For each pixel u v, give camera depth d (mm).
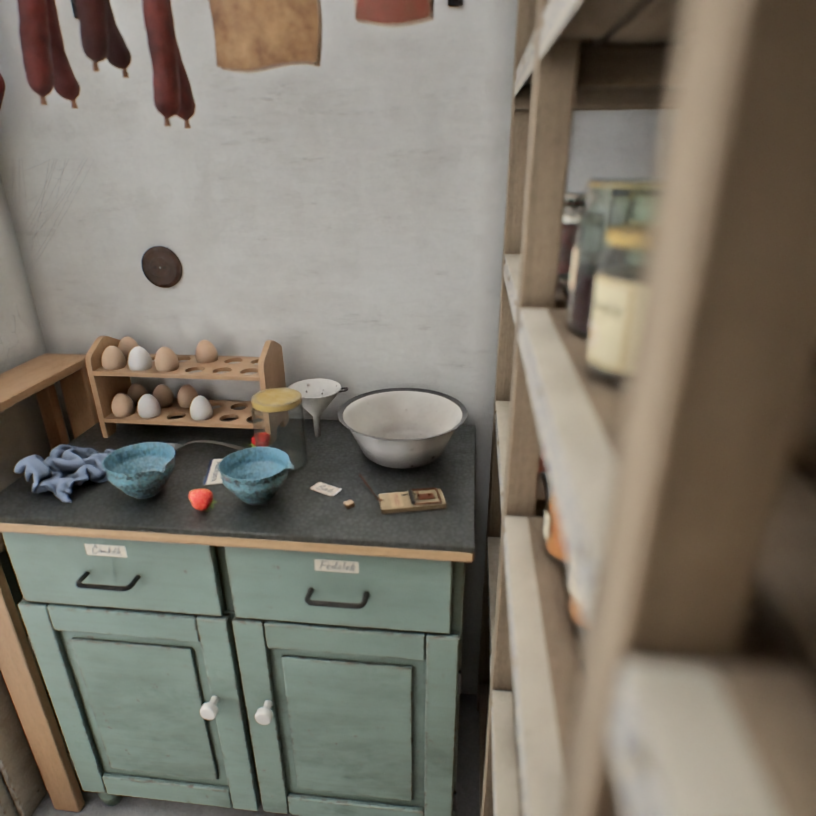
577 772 262
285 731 1086
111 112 1053
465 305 1122
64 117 1065
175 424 1145
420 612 924
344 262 1115
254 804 1166
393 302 1135
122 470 985
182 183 1089
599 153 993
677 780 162
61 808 1257
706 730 176
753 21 130
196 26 984
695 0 153
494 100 979
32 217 1147
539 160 602
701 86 147
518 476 752
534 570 671
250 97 1018
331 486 998
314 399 1094
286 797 1149
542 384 442
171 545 926
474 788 1301
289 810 1164
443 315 1135
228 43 788
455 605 934
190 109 875
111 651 1041
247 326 1189
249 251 1127
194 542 896
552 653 559
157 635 1006
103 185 1107
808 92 134
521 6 881
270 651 1008
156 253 1138
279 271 1136
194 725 1096
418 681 997
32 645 1053
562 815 293
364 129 1019
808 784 161
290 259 1124
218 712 1068
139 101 1041
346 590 923
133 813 1255
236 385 1245
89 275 1182
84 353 1254
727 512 179
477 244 1075
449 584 896
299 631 967
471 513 920
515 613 608
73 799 1239
